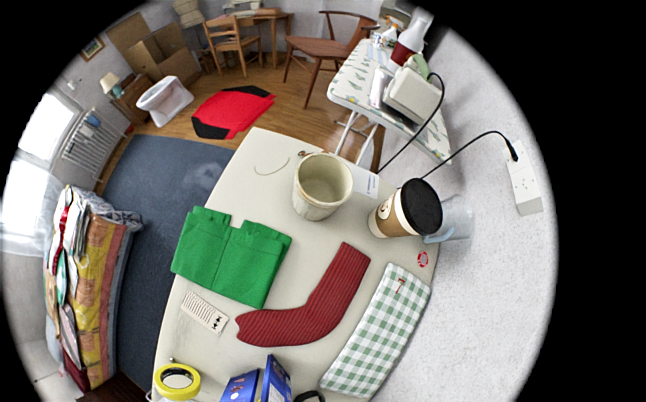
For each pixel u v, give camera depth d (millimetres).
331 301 314
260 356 317
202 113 1177
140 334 1053
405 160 653
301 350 317
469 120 175
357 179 339
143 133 1207
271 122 1159
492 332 95
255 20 540
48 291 459
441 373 167
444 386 139
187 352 320
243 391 240
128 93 716
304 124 1151
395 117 235
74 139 532
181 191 1126
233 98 1185
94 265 671
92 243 627
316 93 1183
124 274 1093
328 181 317
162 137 1181
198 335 323
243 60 962
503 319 79
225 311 326
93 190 1129
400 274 305
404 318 300
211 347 320
